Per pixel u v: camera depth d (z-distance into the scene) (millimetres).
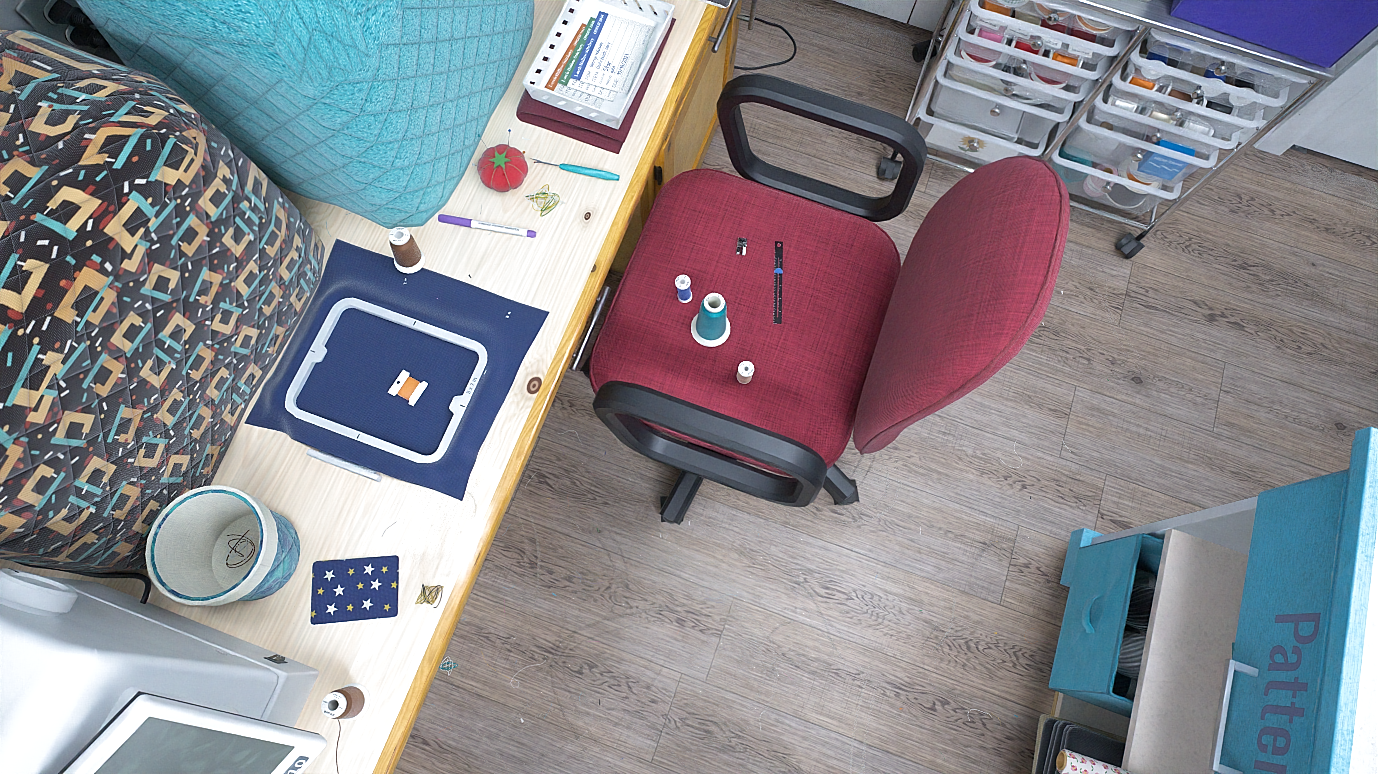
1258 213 2110
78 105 807
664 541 1833
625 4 1285
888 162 2067
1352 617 942
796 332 1418
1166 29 1469
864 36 2238
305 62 880
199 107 1044
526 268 1189
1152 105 1707
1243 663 1109
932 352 1058
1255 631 1107
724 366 1397
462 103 1144
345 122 967
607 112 1195
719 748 1713
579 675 1747
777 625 1787
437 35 1018
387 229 1201
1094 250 2068
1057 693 1656
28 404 783
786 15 2252
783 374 1396
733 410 1380
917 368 1078
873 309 1444
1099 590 1540
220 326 991
